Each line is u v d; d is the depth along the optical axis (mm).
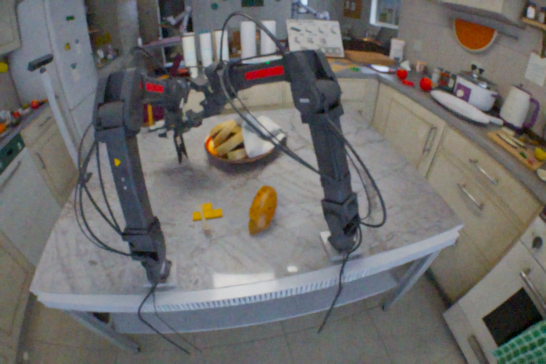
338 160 451
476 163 820
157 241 465
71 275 491
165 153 965
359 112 1501
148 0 4672
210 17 4268
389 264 588
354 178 838
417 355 887
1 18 709
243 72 523
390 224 670
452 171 968
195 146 1004
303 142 1024
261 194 645
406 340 962
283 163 905
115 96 377
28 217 1051
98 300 455
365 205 733
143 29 5129
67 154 1633
